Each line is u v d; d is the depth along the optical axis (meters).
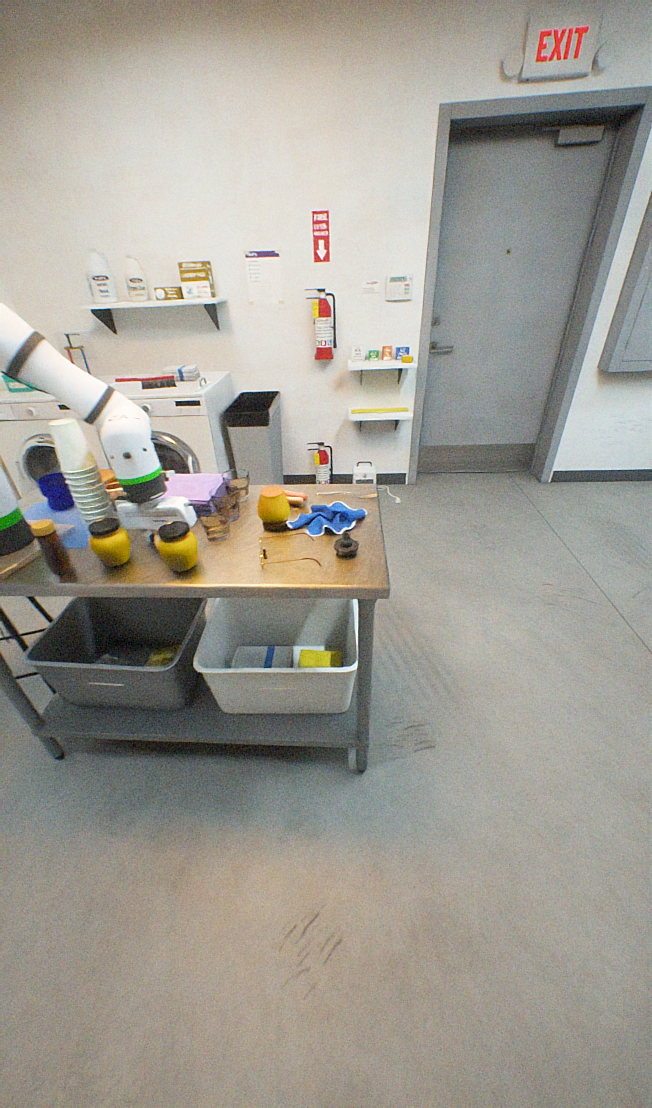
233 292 2.703
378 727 1.581
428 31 2.034
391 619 2.069
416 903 1.136
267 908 1.142
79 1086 0.901
